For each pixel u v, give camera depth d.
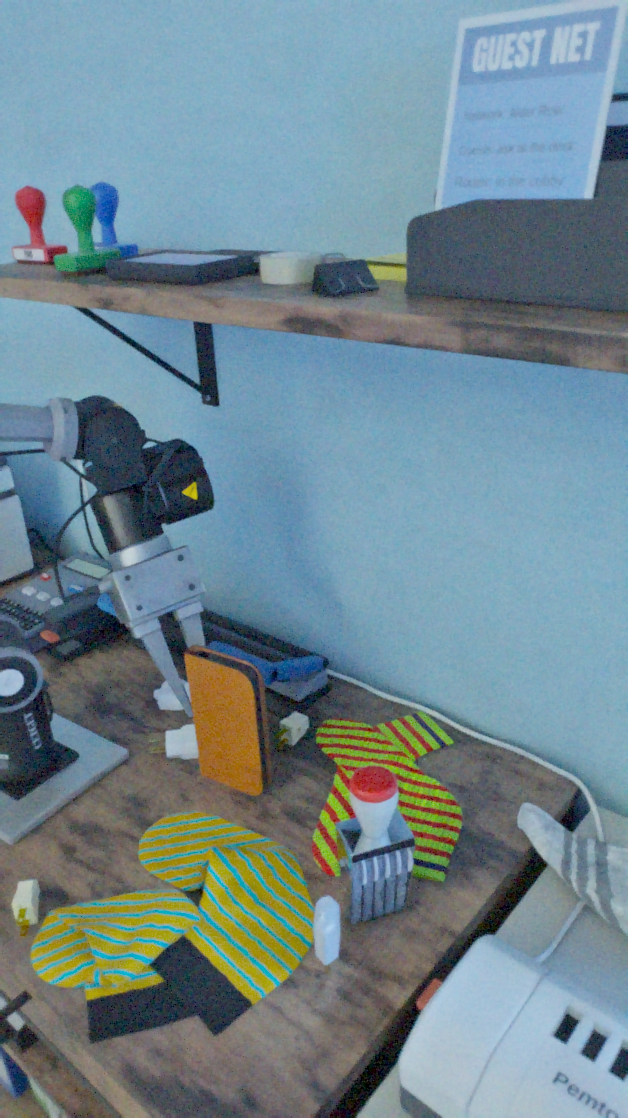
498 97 0.519
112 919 0.662
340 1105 0.582
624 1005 0.613
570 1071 0.498
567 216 0.479
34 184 1.045
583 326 0.449
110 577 0.770
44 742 0.818
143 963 0.627
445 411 0.770
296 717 0.870
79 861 0.739
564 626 0.772
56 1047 0.739
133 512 0.770
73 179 0.993
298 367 0.869
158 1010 0.604
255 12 0.746
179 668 1.007
